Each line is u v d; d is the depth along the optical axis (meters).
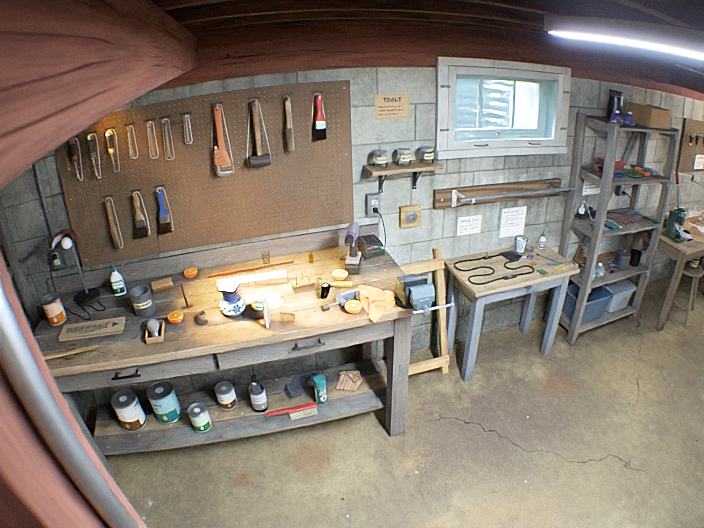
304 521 1.876
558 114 2.458
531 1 0.827
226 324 1.812
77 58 0.231
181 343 1.694
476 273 2.543
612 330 3.084
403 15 1.518
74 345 1.633
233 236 2.257
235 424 2.220
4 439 0.135
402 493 2.017
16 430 0.148
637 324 3.120
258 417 2.272
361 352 2.699
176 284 2.115
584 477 1.963
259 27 1.735
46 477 0.162
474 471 2.107
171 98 1.837
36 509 0.141
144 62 0.484
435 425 2.421
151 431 2.132
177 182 2.005
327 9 1.085
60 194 1.846
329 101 2.055
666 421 2.189
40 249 1.915
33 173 1.744
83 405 2.409
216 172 2.046
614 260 2.888
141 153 1.882
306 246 2.376
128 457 2.148
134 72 0.423
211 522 1.836
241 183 2.111
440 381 2.748
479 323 2.526
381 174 2.167
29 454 0.153
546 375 2.720
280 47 1.884
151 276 2.174
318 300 1.967
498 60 2.187
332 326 1.814
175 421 2.213
